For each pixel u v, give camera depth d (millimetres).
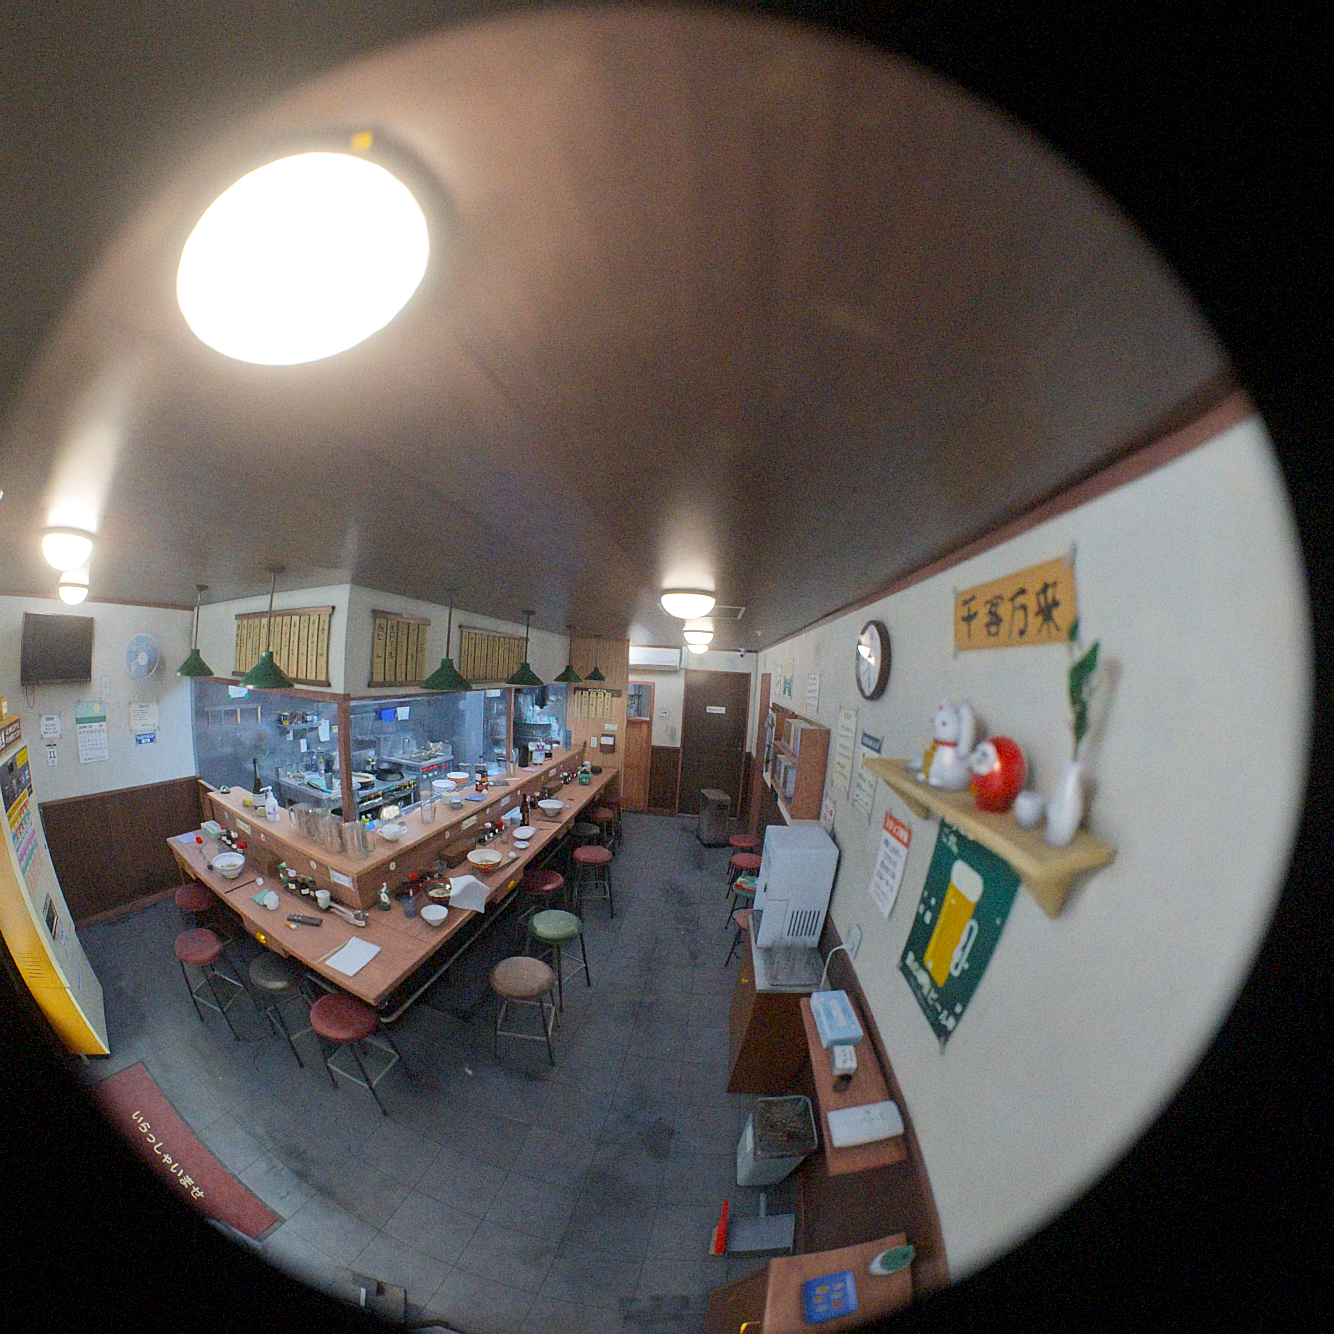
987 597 705
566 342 357
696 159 124
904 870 996
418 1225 404
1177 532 170
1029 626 558
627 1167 921
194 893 1369
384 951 1302
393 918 1549
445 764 4957
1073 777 341
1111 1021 140
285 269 114
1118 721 321
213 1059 698
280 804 3110
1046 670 512
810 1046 870
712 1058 1618
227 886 1302
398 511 861
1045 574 498
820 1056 814
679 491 766
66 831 773
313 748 3602
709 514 876
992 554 675
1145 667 266
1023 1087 227
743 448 574
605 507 875
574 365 399
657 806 5855
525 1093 1315
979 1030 431
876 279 205
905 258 168
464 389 432
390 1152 746
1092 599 380
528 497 821
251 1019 1126
